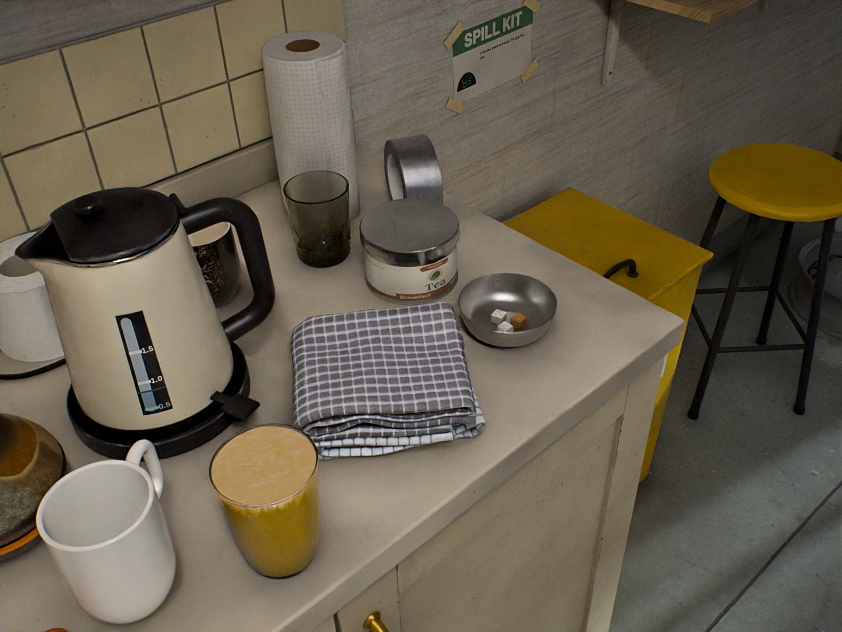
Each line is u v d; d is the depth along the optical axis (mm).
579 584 1195
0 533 677
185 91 1072
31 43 928
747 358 2226
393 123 1359
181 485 783
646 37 1742
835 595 1677
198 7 1037
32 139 969
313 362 809
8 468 680
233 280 967
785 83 2304
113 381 764
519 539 973
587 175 1831
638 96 1825
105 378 763
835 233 2453
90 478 655
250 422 844
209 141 1130
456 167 1517
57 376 906
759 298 2424
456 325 851
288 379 892
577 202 1694
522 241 1084
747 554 1755
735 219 2502
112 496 674
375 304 989
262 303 865
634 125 1869
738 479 1910
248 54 1110
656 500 1870
